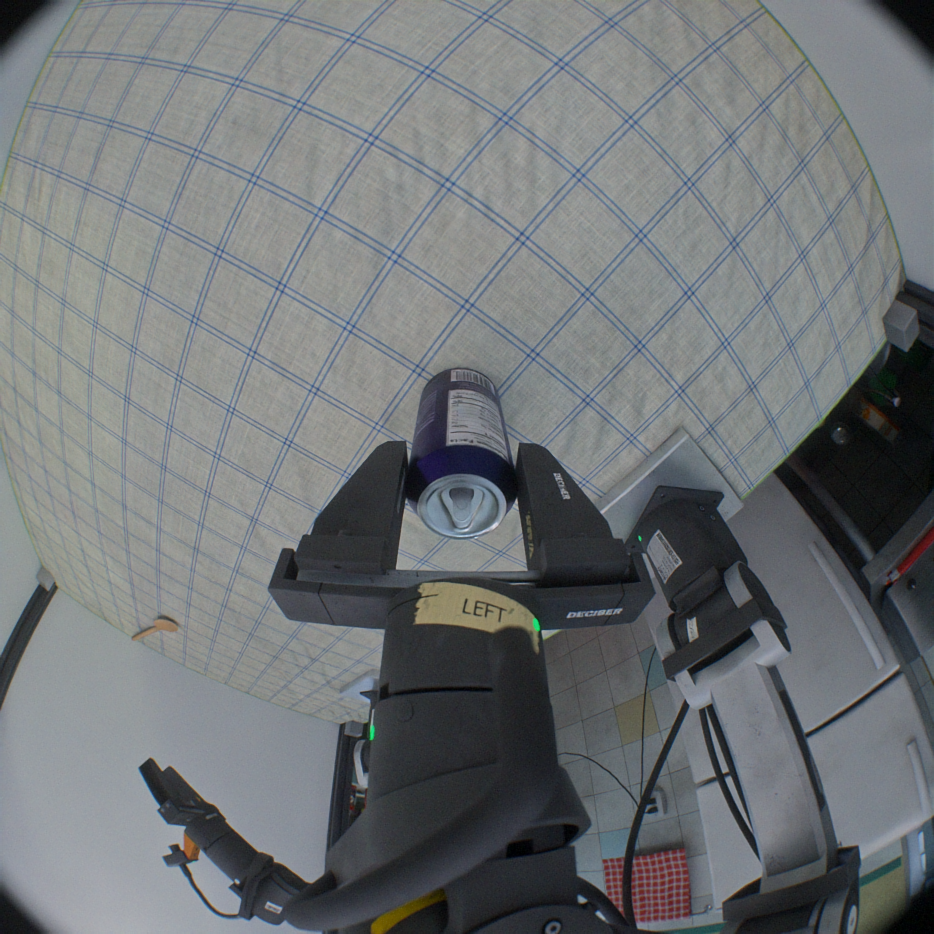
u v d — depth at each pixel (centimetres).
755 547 76.4
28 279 16.5
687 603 25.9
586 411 29.1
